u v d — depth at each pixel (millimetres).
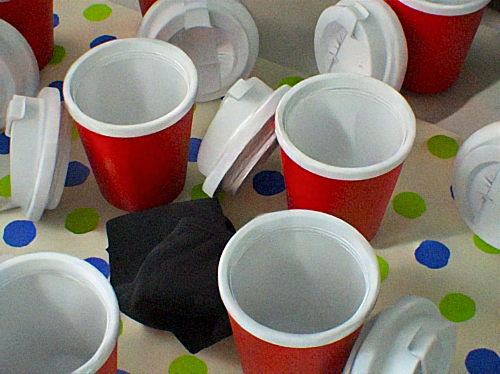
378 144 660
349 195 604
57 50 812
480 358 616
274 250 577
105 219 691
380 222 664
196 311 618
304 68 798
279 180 716
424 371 516
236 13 729
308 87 634
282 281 599
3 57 690
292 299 613
